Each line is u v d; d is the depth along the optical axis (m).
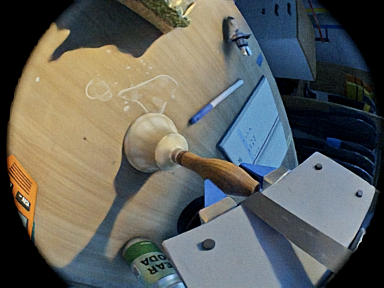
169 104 0.241
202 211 0.103
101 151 0.193
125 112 0.203
